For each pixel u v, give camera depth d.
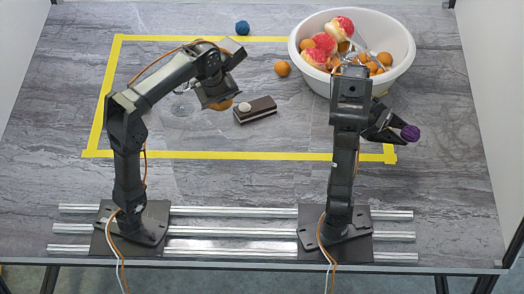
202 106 1.864
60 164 2.104
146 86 1.614
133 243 1.886
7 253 1.904
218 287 2.750
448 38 2.441
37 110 2.252
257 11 2.558
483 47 2.144
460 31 2.442
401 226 1.937
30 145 2.156
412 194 2.007
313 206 1.954
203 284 2.760
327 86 2.182
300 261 1.870
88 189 2.041
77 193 2.032
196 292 2.738
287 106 2.243
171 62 1.645
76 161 2.111
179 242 1.916
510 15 1.886
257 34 2.475
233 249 1.875
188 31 2.492
